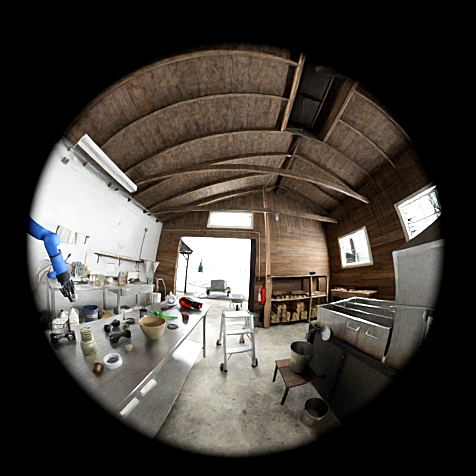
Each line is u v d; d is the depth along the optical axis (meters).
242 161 2.121
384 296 0.986
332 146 1.288
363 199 1.379
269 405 0.402
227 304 4.183
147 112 0.585
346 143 1.036
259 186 3.163
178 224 3.285
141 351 0.314
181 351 0.962
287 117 1.062
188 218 3.327
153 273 2.901
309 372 0.537
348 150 1.125
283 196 3.514
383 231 1.142
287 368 0.662
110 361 0.161
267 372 0.859
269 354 1.227
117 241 1.619
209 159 1.849
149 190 1.942
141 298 2.279
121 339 0.322
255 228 3.215
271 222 3.261
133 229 2.066
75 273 0.571
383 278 1.093
